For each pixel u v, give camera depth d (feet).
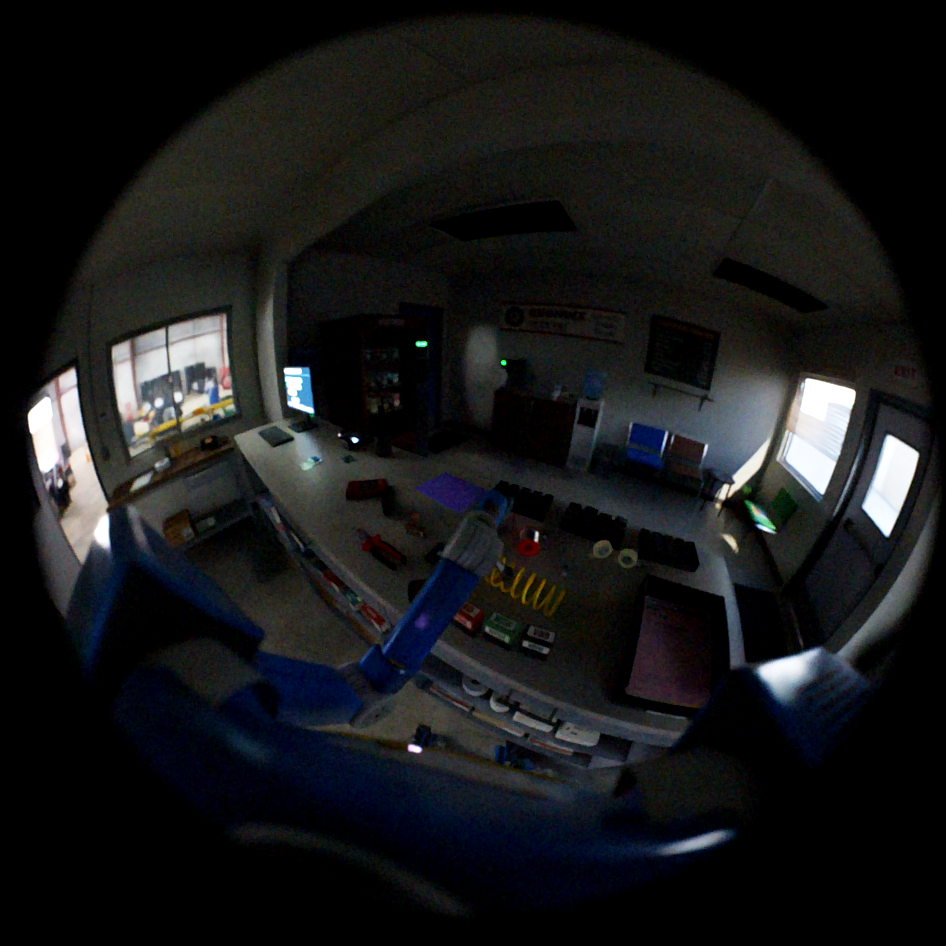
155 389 28.676
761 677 0.184
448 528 2.631
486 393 13.965
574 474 11.252
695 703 0.873
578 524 2.583
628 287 8.436
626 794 0.168
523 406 11.501
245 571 4.856
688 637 1.370
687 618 1.532
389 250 7.535
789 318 4.278
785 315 4.309
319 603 4.722
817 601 2.501
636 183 2.436
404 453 4.189
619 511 8.793
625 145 1.516
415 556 2.241
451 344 13.953
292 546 3.956
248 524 6.457
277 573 5.142
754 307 5.444
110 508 1.620
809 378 4.451
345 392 7.949
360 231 5.438
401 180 2.039
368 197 2.335
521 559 2.295
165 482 3.320
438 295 11.967
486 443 13.866
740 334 6.493
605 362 10.270
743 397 7.319
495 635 1.456
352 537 2.358
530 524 2.763
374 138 1.598
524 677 1.307
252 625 0.427
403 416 10.111
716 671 1.029
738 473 8.331
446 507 2.955
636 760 1.220
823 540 3.008
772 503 5.892
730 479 7.971
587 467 11.265
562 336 10.819
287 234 3.338
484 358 13.258
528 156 2.409
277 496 2.807
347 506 2.798
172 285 2.428
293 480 3.169
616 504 9.205
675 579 1.979
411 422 9.983
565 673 1.317
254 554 5.461
